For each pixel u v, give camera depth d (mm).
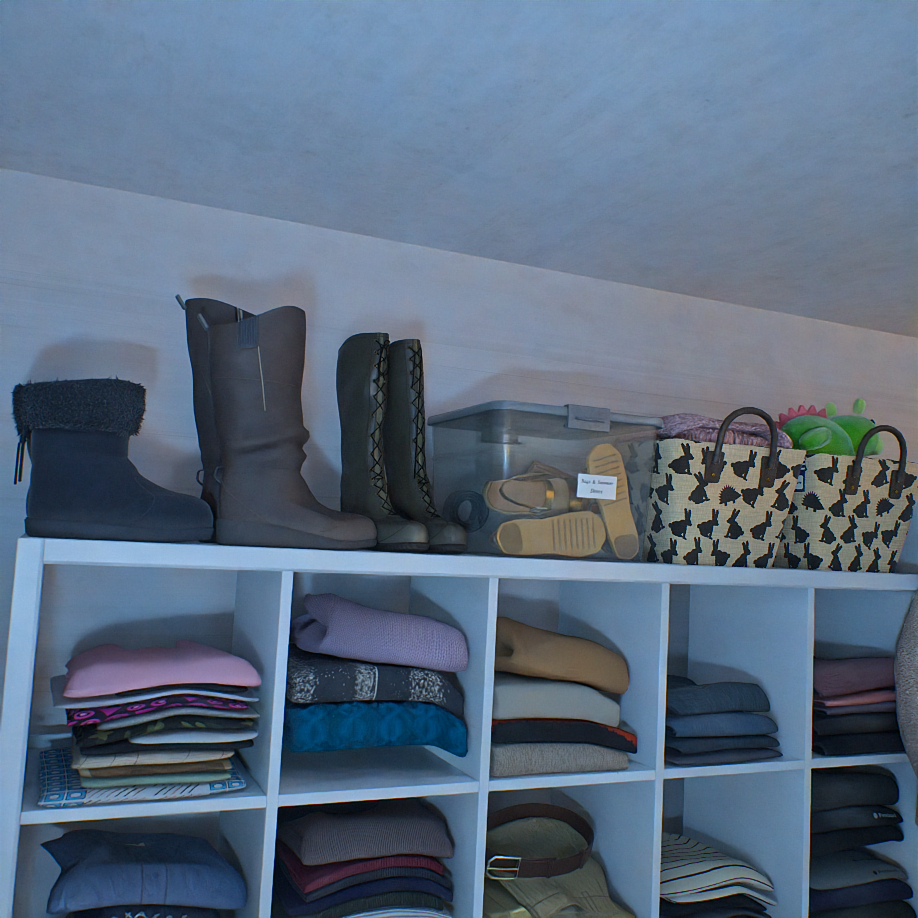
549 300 2149
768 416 1783
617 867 1727
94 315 1743
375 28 1156
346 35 1176
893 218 1713
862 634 2111
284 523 1431
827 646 2202
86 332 1736
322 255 1932
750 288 2221
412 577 1857
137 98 1383
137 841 1568
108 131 1507
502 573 1538
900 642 1899
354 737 1434
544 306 2143
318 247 1930
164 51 1240
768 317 2416
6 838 1220
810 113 1320
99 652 1464
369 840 1462
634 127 1394
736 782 1951
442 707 1567
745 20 1096
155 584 1760
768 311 2417
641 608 1724
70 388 1309
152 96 1374
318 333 1919
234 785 1364
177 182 1719
